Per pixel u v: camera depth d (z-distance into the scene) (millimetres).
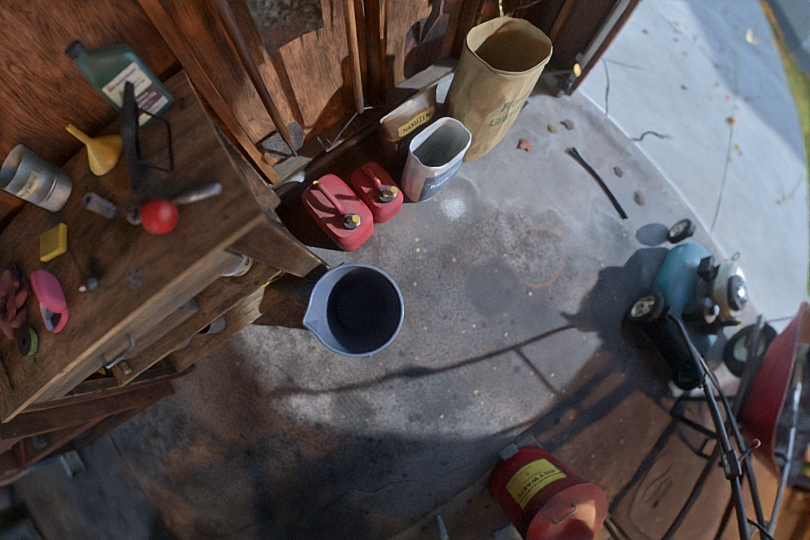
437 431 899
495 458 833
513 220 1252
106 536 510
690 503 333
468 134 1037
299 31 667
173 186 450
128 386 622
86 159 483
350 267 933
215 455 833
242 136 894
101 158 449
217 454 836
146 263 393
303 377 1000
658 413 799
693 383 714
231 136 971
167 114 519
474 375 989
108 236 411
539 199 1290
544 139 1429
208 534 643
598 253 1166
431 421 918
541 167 1360
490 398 944
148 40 530
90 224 420
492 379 977
